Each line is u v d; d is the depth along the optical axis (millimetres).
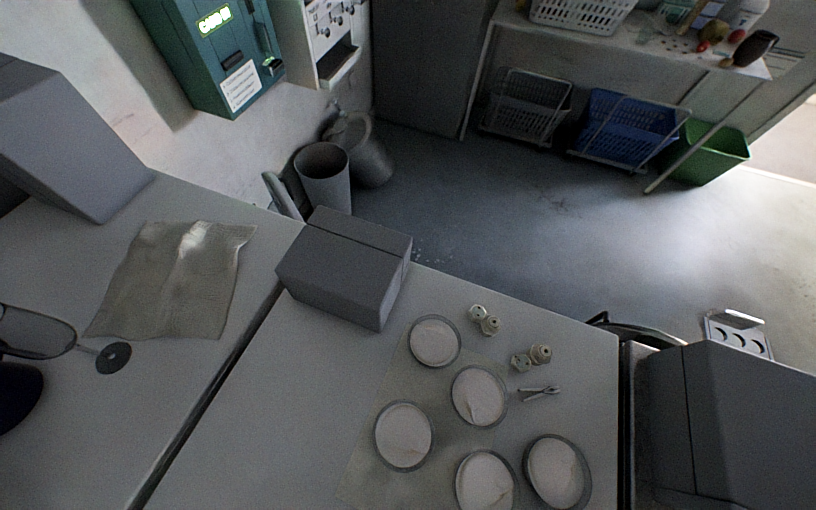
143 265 648
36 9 665
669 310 1830
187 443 492
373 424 515
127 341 570
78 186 633
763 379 450
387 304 535
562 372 570
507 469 468
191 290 624
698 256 2039
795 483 386
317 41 1215
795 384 448
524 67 2463
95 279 632
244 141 1360
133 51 857
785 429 417
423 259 1951
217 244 678
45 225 695
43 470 467
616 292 1879
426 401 536
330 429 509
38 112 542
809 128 2823
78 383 531
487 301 638
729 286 1929
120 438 492
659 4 1838
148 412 512
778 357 1706
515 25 1774
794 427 419
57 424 499
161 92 963
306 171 1860
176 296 597
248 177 1461
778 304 1876
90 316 592
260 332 588
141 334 576
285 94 1511
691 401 469
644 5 1933
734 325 547
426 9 1872
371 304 489
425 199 2211
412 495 468
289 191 1362
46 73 544
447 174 2349
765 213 2260
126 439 492
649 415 536
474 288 652
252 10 977
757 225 2197
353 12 1295
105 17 777
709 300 1874
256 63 1065
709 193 2345
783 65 1918
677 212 2234
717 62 1633
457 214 2150
